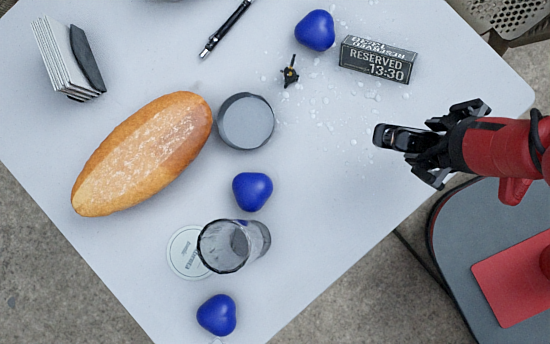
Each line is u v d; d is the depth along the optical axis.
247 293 1.261
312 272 1.246
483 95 1.218
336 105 1.254
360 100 1.248
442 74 1.230
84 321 2.076
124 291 1.294
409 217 1.955
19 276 2.112
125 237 1.299
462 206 1.644
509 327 1.616
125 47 1.316
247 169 1.272
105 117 1.315
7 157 1.340
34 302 2.101
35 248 2.109
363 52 1.200
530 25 1.494
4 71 1.349
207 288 1.272
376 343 1.951
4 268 2.120
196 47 1.296
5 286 2.117
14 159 1.338
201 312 1.231
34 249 2.109
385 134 1.078
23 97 1.341
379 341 1.950
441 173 0.980
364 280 1.964
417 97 1.234
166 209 1.290
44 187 1.326
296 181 1.258
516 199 0.938
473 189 1.642
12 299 2.111
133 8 1.317
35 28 1.213
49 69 1.208
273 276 1.256
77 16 1.333
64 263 2.094
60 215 1.319
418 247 1.947
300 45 1.268
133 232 1.297
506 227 1.627
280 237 1.257
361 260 1.968
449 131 1.013
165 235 1.288
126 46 1.316
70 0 1.336
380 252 1.962
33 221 2.114
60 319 2.087
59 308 2.089
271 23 1.278
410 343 1.938
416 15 1.241
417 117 1.232
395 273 1.953
